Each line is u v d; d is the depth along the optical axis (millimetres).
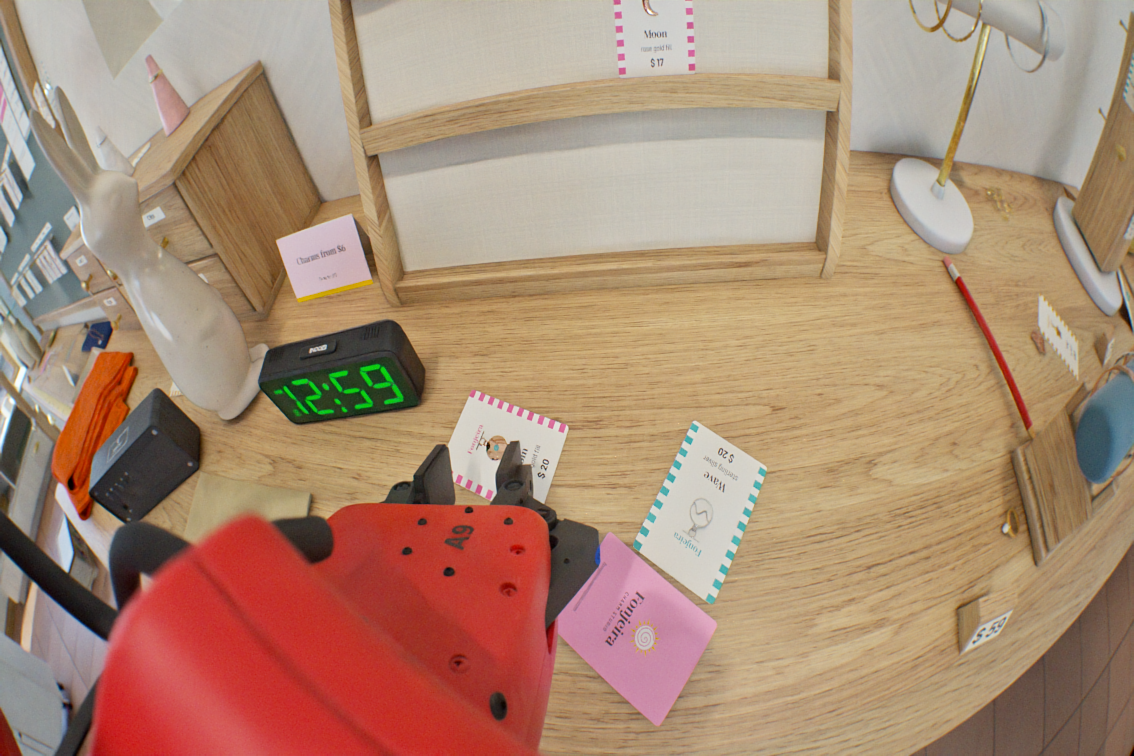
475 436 276
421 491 197
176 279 241
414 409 297
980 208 296
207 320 265
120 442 237
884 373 240
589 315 316
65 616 902
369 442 287
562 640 201
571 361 297
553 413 278
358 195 470
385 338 261
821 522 203
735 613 190
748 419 249
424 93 292
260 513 250
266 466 288
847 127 239
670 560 213
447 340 326
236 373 297
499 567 117
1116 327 148
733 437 245
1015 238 263
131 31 343
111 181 175
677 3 243
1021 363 200
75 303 696
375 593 101
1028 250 250
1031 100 246
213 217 307
